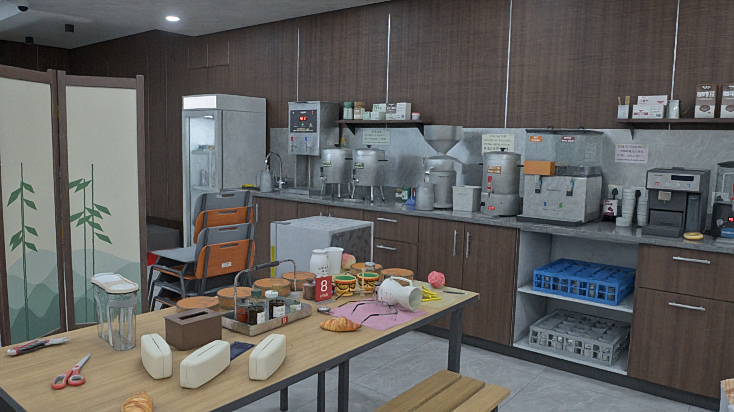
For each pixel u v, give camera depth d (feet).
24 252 7.949
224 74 19.550
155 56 22.352
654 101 10.802
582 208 10.634
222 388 4.281
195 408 3.941
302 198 14.506
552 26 12.082
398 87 14.833
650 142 10.985
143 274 9.269
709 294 8.803
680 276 9.059
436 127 12.557
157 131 22.662
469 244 11.556
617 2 11.187
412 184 14.754
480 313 11.514
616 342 10.193
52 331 8.603
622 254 11.453
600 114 11.589
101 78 8.667
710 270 8.770
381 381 10.089
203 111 17.057
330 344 5.303
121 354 4.884
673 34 10.585
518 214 12.150
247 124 17.563
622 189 11.388
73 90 8.560
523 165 11.580
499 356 11.437
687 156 10.580
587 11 11.581
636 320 9.556
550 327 11.086
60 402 3.942
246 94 18.862
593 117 11.685
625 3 11.091
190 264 9.298
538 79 12.382
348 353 5.143
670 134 10.741
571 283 10.524
